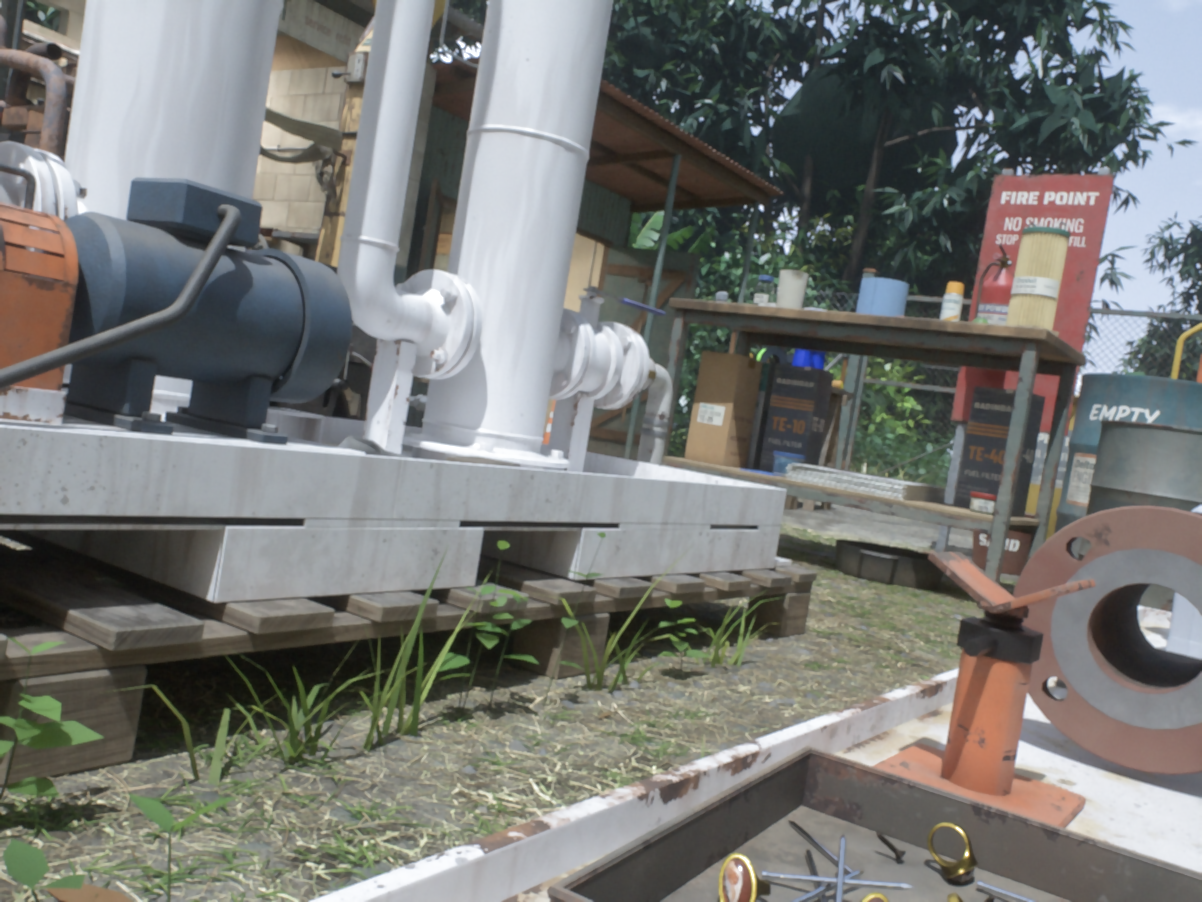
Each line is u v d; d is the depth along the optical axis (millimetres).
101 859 811
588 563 1638
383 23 1697
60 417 994
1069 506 4428
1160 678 846
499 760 1155
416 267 7715
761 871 492
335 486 1202
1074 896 520
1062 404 3594
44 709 823
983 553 4528
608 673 1635
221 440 1110
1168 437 3029
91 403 1095
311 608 1146
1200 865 617
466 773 1109
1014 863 534
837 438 7154
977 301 4777
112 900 749
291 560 1167
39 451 928
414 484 1304
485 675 1506
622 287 10236
